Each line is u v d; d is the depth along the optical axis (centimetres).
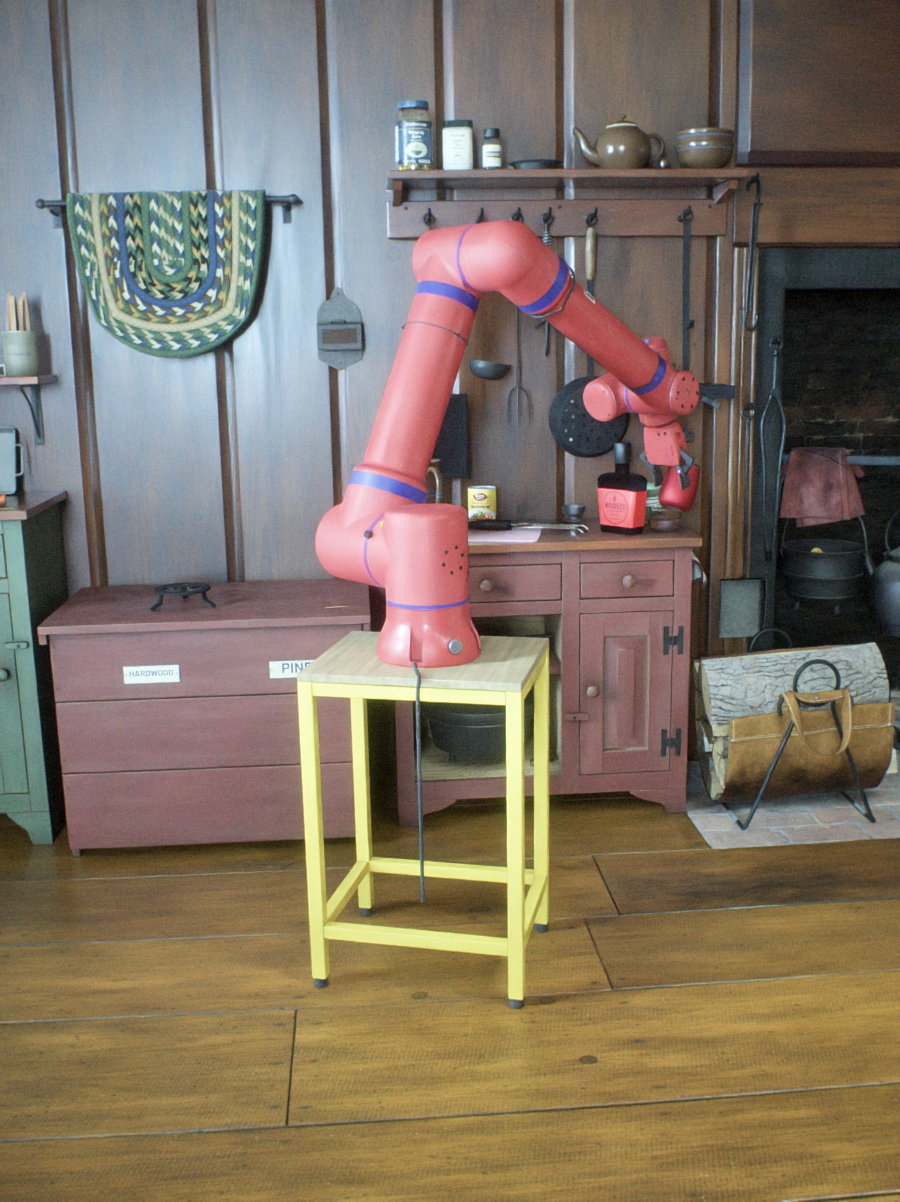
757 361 330.2
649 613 303.4
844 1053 207.1
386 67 306.5
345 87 306.8
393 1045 213.0
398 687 215.7
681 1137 186.1
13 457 317.7
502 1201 172.9
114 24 299.1
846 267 326.7
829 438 396.7
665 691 308.1
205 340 305.9
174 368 318.4
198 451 323.6
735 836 300.2
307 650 286.1
